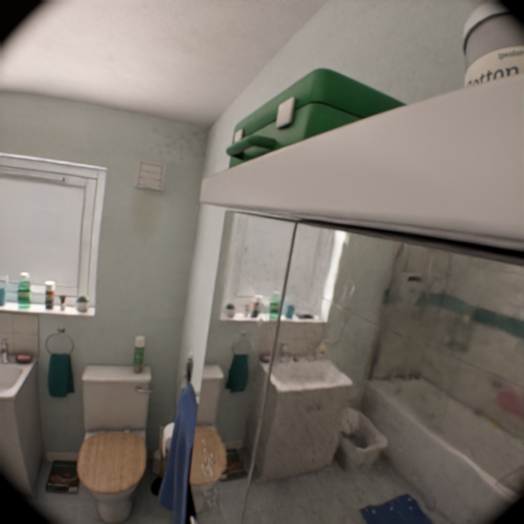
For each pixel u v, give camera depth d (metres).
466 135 0.081
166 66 1.016
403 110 0.105
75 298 1.854
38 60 1.003
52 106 1.507
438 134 0.090
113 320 1.857
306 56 0.652
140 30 0.783
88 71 1.111
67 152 1.586
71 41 0.857
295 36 0.723
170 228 1.880
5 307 1.617
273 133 0.306
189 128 1.804
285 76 0.758
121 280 1.831
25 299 1.646
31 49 0.900
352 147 0.132
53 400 1.798
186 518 0.874
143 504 1.714
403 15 0.374
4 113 1.416
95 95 1.415
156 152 1.764
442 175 0.088
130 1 0.644
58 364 1.710
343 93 0.244
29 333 1.674
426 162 0.094
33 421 1.627
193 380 1.504
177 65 0.999
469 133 0.080
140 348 1.828
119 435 1.722
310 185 0.164
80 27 0.769
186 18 0.709
